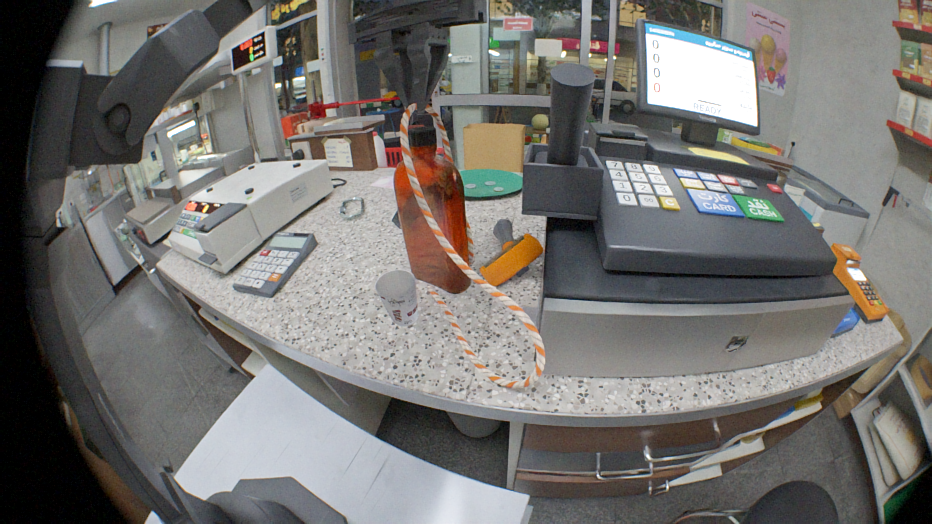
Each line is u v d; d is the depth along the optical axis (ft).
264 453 0.629
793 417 1.061
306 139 2.580
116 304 2.696
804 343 0.670
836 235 3.055
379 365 0.858
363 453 0.773
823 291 0.626
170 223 1.470
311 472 0.638
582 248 0.924
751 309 0.633
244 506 0.289
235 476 0.469
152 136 1.699
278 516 0.345
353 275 1.277
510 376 0.856
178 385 2.204
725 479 1.905
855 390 1.740
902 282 1.614
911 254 1.459
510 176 2.412
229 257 1.146
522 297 1.194
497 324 1.060
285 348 0.867
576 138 0.798
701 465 1.520
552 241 0.961
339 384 1.929
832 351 0.680
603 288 0.751
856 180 3.076
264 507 0.339
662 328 0.682
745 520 0.617
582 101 0.665
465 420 2.464
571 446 0.950
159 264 1.098
